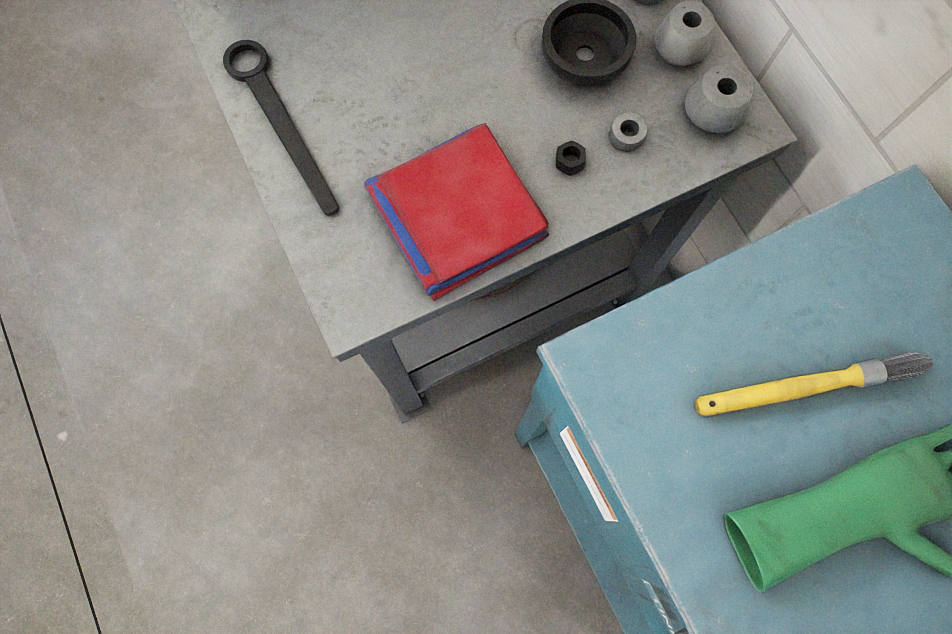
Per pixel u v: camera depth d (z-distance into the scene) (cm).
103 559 155.3
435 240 88.3
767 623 69.7
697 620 69.7
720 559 71.3
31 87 188.4
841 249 80.8
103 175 181.3
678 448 74.4
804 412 75.5
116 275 173.7
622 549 89.0
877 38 86.3
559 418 89.6
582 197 92.8
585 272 154.5
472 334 150.4
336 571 154.7
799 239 81.1
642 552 77.7
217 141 184.3
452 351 149.6
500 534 157.1
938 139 84.6
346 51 98.9
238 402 165.1
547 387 87.7
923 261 80.4
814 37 95.7
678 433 74.8
